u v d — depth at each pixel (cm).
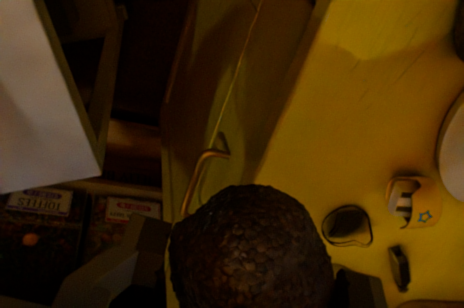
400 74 36.7
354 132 39.5
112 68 81.0
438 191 40.4
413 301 56.6
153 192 109.6
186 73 98.1
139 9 118.1
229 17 69.4
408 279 49.9
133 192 108.7
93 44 121.8
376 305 15.0
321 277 15.0
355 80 36.4
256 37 52.4
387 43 34.8
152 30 121.9
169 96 116.9
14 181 57.8
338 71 35.6
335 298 16.2
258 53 50.7
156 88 132.4
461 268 54.4
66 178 58.7
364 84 36.7
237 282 13.1
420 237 49.7
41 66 49.3
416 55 35.8
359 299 15.1
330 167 41.6
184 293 14.8
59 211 96.5
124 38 122.1
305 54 35.0
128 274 14.3
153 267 14.4
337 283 16.2
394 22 33.8
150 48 124.8
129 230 14.4
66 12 86.0
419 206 39.8
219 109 62.5
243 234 13.3
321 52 34.4
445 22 34.4
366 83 36.7
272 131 38.7
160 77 130.4
